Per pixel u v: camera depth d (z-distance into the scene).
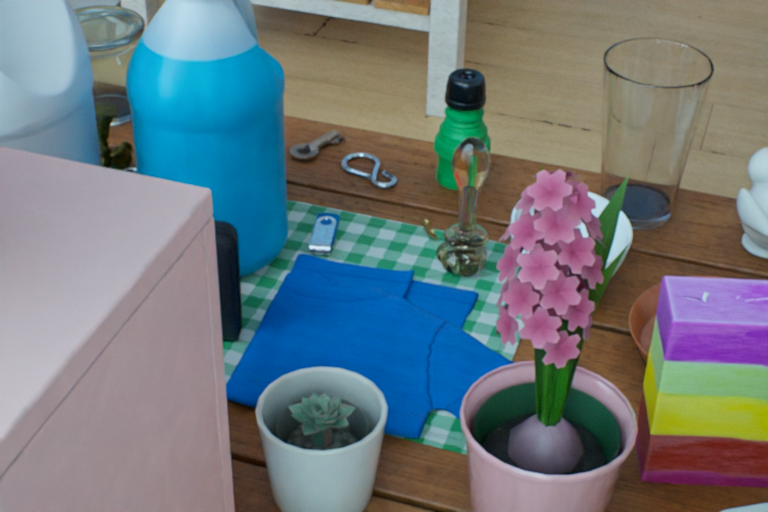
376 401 0.848
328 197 1.171
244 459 0.908
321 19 2.851
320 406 0.836
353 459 0.812
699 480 0.885
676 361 0.824
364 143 1.248
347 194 1.182
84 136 0.981
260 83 0.973
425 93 2.585
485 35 2.799
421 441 0.918
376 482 0.886
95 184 0.590
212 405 0.646
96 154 1.012
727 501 0.876
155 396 0.576
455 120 1.147
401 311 1.023
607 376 0.978
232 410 0.942
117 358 0.531
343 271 1.070
